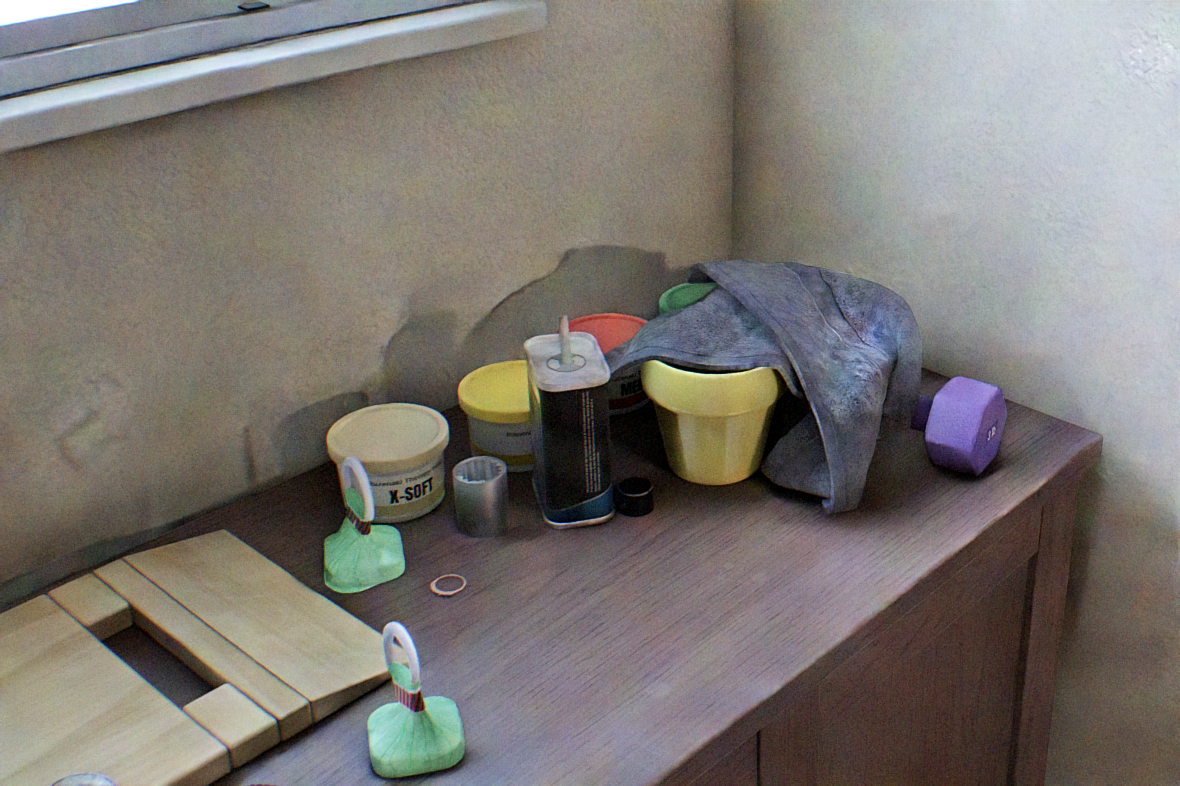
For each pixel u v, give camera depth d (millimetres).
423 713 710
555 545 910
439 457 926
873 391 999
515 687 780
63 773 645
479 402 971
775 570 911
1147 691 1203
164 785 652
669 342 971
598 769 728
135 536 864
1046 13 1083
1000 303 1176
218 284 880
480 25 978
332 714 739
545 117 1090
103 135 790
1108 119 1078
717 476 992
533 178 1094
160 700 705
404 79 969
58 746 661
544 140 1095
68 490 817
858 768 954
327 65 880
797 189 1260
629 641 829
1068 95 1091
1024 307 1164
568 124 1112
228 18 847
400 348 1022
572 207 1138
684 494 982
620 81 1149
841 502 959
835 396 979
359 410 940
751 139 1274
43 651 724
